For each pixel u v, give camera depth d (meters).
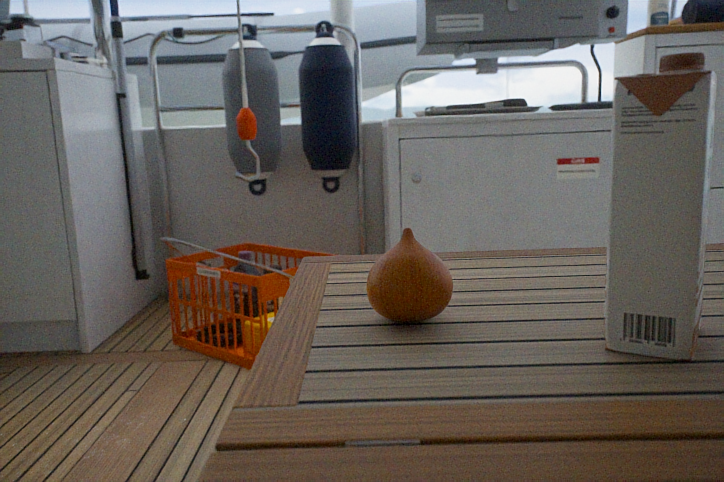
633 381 0.414
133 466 1.199
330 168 2.107
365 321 0.556
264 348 0.496
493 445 0.339
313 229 2.356
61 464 1.219
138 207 2.139
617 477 0.306
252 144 2.070
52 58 1.675
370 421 0.368
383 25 3.205
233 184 2.330
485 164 1.710
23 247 1.767
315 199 2.336
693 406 0.375
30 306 1.797
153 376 1.629
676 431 0.346
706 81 0.409
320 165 2.106
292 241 2.365
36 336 1.844
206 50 3.020
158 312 2.198
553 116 1.674
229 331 1.920
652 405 0.378
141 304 2.231
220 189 2.334
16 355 1.828
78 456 1.245
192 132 2.297
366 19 3.193
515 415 0.370
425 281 0.514
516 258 0.784
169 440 1.292
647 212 0.437
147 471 1.179
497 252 0.819
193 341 1.796
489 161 1.709
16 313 1.801
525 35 1.812
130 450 1.259
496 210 1.732
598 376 0.423
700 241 0.427
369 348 0.490
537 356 0.461
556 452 0.330
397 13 3.255
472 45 1.822
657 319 0.446
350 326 0.544
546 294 0.621
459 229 1.743
